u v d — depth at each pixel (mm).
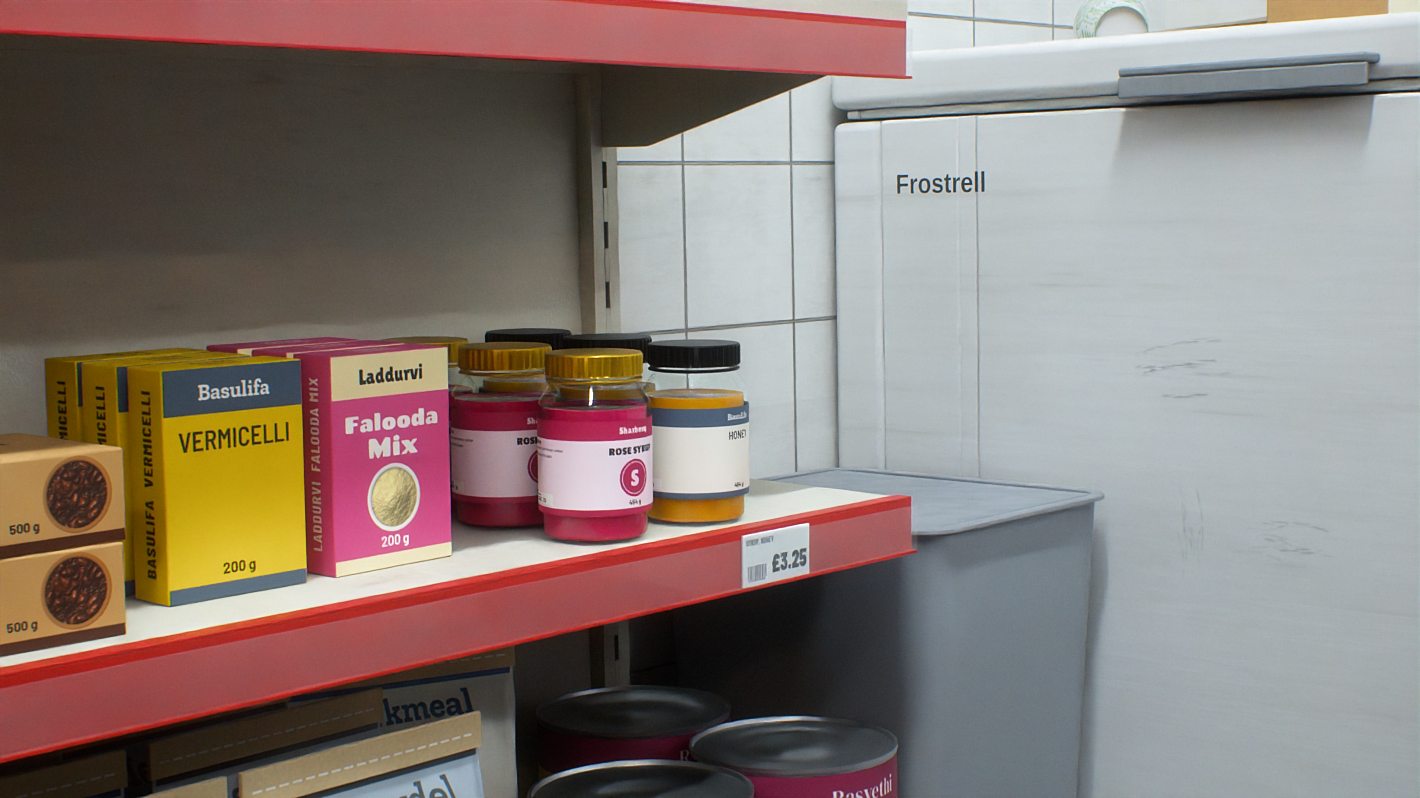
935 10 2113
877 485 1850
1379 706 1655
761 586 1412
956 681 1633
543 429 1360
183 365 1181
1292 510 1692
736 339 1913
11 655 1053
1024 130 1835
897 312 1948
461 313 1632
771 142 1936
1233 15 2387
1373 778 1664
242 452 1196
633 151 1801
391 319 1580
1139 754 1810
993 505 1716
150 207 1420
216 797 1112
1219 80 1670
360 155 1551
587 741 1564
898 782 1638
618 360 1349
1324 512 1673
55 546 1067
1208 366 1732
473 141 1632
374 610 1172
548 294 1700
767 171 1934
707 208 1875
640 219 1812
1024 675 1705
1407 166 1601
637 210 1809
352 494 1255
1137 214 1766
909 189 1926
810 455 2001
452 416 1423
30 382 1361
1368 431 1641
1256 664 1726
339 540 1250
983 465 1896
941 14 2121
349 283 1549
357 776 1182
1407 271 1609
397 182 1578
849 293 1985
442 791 1224
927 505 1723
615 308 1735
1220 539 1739
